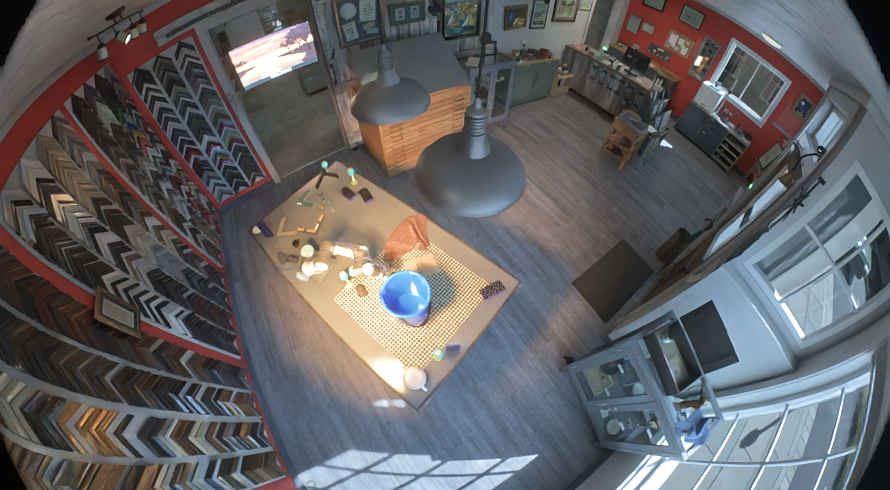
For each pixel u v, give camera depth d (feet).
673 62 13.106
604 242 9.719
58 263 1.864
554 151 12.421
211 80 6.537
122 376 2.525
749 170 11.625
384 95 2.795
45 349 1.200
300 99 15.646
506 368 7.511
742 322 3.429
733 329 3.651
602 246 9.626
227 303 7.570
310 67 14.099
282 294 8.657
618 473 4.717
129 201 4.234
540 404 6.933
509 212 10.405
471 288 5.772
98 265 2.839
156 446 2.443
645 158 12.603
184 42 5.033
